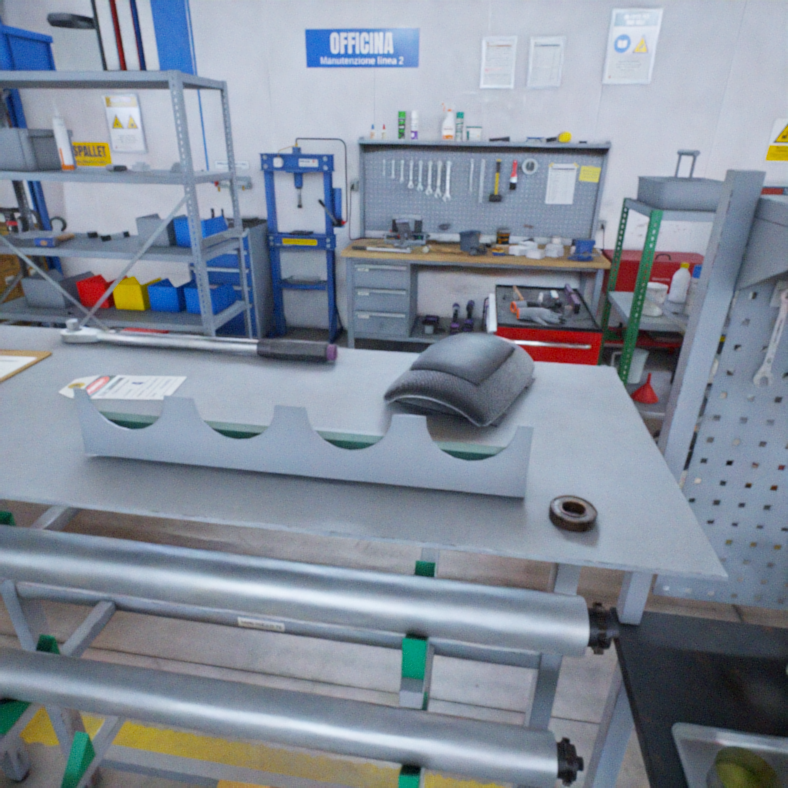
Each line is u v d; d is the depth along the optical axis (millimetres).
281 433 534
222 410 689
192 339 862
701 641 970
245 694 884
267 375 792
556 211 4490
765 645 965
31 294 2727
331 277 4745
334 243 4713
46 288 2700
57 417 666
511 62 4125
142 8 2091
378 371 812
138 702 885
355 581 732
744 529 906
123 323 2580
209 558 766
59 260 5265
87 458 583
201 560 763
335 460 536
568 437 640
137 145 4805
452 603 707
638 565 449
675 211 2043
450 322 4861
